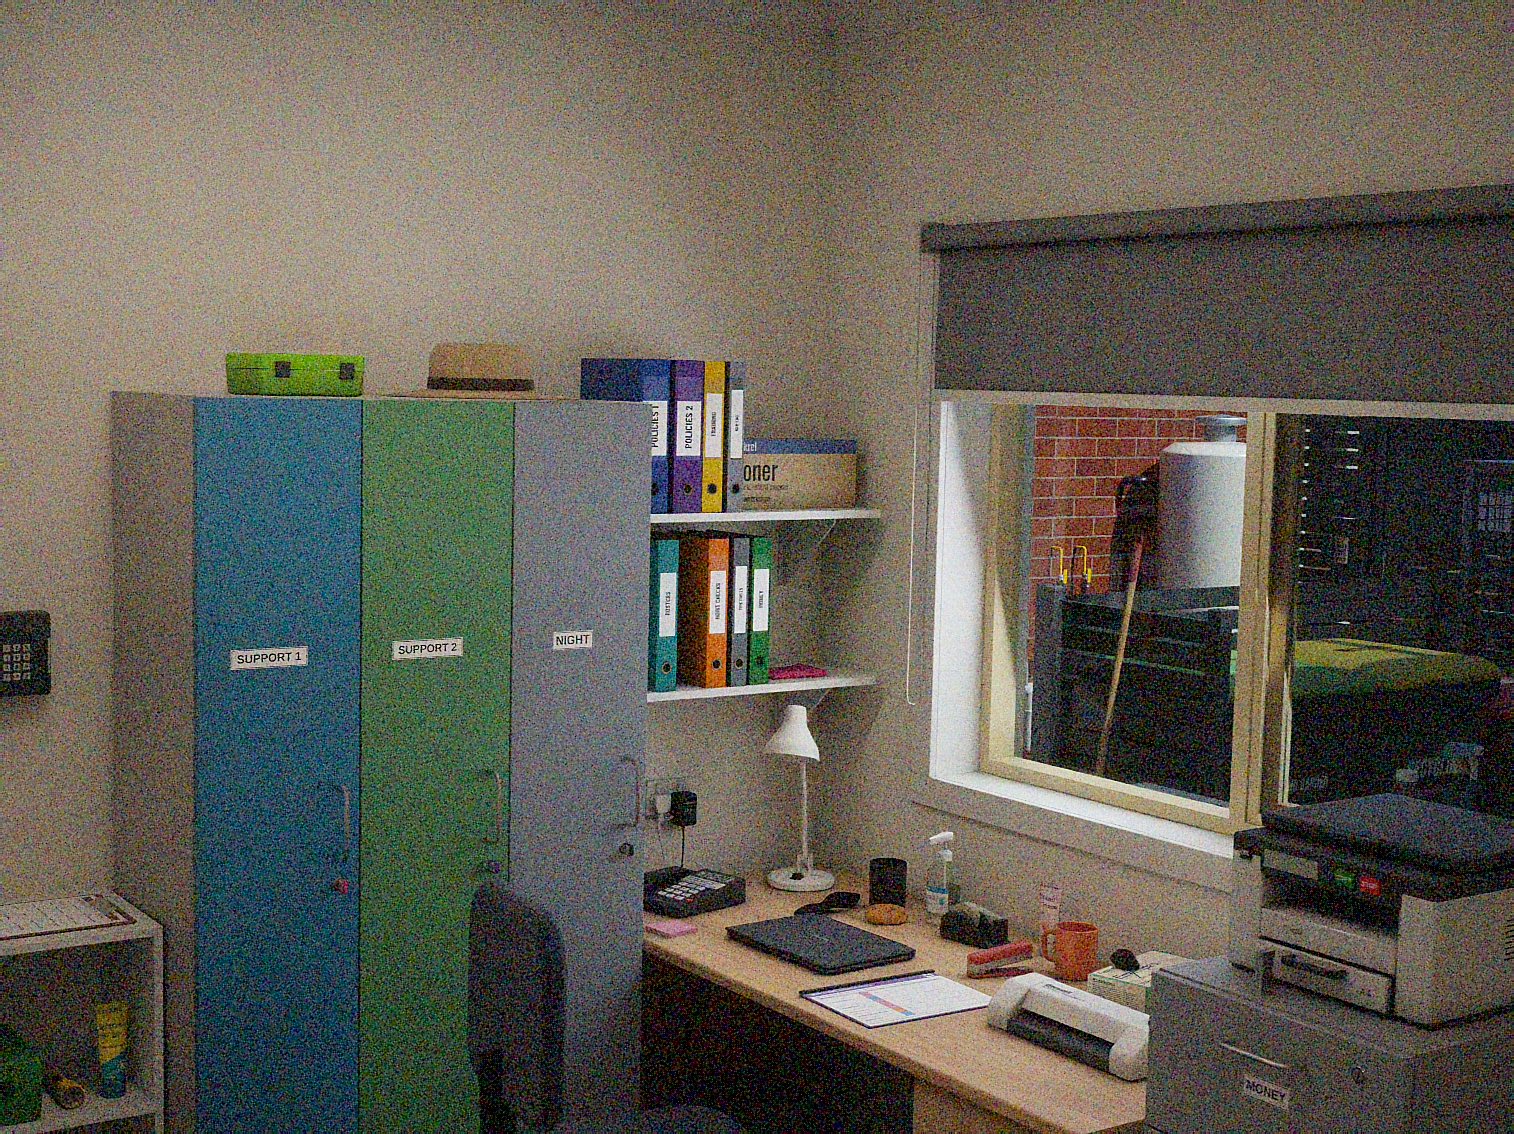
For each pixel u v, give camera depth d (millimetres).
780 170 4630
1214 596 6686
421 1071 3796
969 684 4506
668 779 4585
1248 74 3680
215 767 3518
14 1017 3811
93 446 3816
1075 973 3889
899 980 3856
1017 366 4175
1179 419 9241
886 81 4533
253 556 3522
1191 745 5763
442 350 3922
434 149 4150
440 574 3726
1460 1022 2849
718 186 4541
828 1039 4834
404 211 4125
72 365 3781
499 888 3502
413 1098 3791
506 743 3834
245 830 3559
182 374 3899
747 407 4638
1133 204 3926
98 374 3809
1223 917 3798
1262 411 3635
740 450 4315
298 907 3628
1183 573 8857
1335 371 3511
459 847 3798
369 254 4091
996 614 4488
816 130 4676
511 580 3816
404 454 3664
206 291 3911
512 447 3785
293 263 4004
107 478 3837
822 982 3847
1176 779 5827
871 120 4581
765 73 4584
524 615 3831
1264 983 2969
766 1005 3766
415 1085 3791
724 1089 4610
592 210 4367
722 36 4511
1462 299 3299
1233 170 3717
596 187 4368
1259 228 3607
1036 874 4217
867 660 4661
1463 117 3312
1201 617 6661
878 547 4613
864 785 4686
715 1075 4596
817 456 4518
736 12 4505
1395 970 2857
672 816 4580
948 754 4490
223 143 3903
